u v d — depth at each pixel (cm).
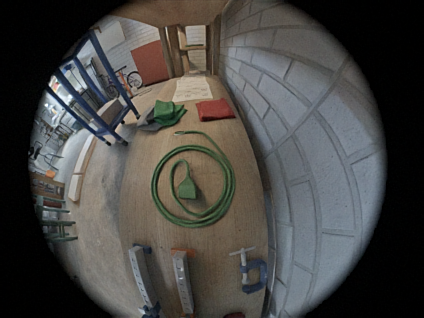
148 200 20.1
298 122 12.8
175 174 23.1
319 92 5.7
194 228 17.8
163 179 22.5
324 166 8.1
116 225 33.2
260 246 15.1
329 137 6.6
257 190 21.2
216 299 8.0
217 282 11.2
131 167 23.8
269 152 25.5
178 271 9.9
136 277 7.4
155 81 112.7
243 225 17.9
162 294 7.8
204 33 59.4
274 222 21.3
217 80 51.1
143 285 6.6
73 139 81.6
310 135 10.5
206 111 32.3
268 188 26.9
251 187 21.6
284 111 16.0
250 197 20.6
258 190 21.2
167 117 28.3
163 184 21.9
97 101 97.1
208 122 30.6
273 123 21.3
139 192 20.8
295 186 15.1
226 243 16.2
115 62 57.9
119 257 23.7
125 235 15.1
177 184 22.0
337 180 5.4
